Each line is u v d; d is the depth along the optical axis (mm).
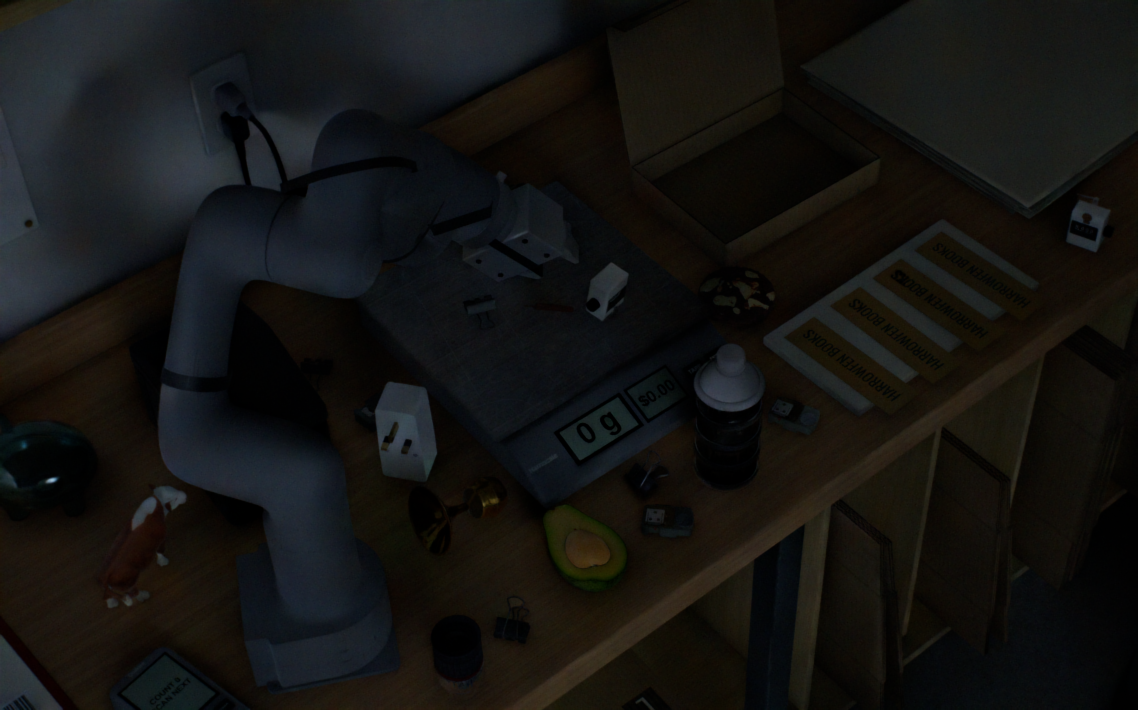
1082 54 2377
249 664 1773
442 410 1999
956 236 2154
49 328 2005
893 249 2159
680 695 2604
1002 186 2201
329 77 2114
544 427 1916
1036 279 2117
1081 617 2872
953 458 2360
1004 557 2454
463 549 1864
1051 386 2491
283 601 1725
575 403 1936
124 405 2017
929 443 2359
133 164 1997
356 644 1732
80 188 1968
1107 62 2364
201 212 1589
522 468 1891
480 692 1744
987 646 2621
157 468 1952
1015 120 2287
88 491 1932
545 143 2313
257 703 1742
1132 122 2278
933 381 1992
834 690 2603
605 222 2113
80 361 2059
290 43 2046
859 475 1945
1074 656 2821
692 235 2164
